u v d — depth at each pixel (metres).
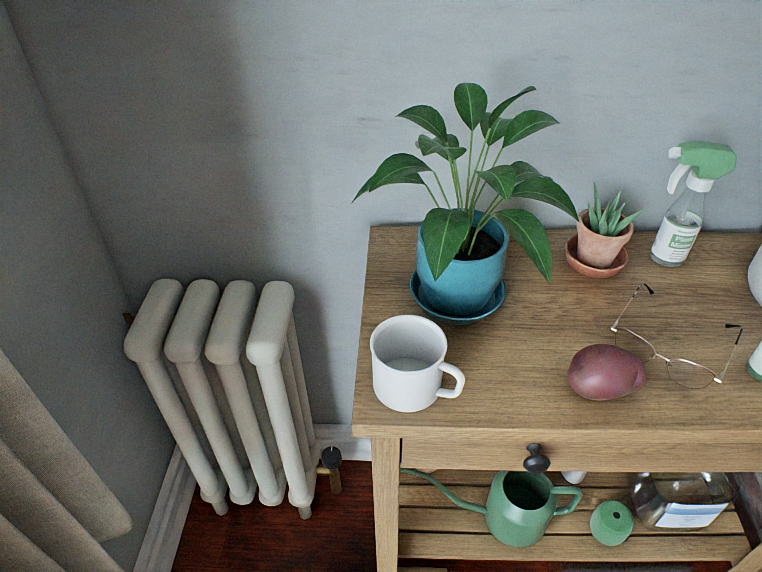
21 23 0.722
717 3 0.672
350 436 1.393
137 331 0.888
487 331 0.732
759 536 1.110
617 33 0.706
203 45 0.739
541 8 0.690
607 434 0.620
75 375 0.904
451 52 0.734
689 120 0.784
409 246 0.869
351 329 1.124
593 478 1.160
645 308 0.760
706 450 0.683
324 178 0.880
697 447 0.678
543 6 0.688
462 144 0.828
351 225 0.942
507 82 0.759
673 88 0.752
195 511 1.316
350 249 0.979
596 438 0.626
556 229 0.899
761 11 0.674
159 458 1.234
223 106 0.800
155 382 0.935
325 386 1.262
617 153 0.827
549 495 1.000
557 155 0.834
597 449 0.687
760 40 0.699
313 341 1.155
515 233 0.585
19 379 0.571
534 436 0.627
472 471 1.178
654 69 0.736
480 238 0.740
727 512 1.094
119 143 0.848
